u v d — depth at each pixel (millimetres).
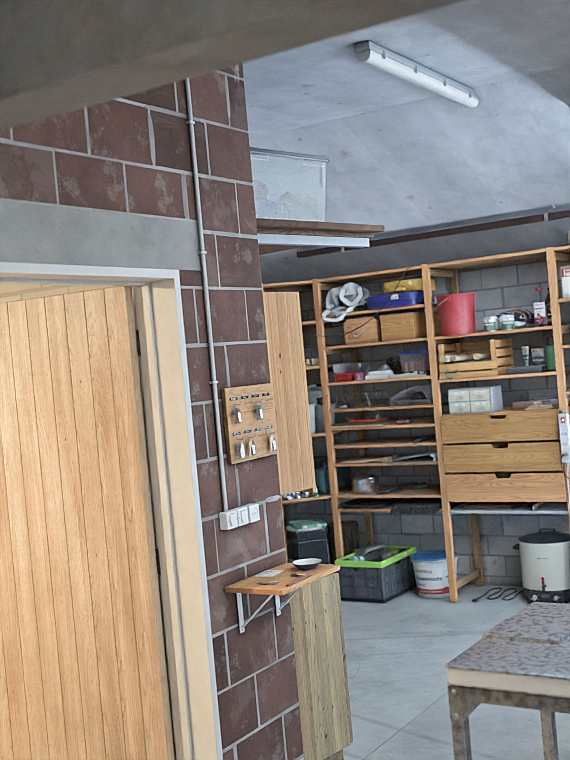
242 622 3643
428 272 6782
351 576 7096
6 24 2100
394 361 7523
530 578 6622
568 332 6521
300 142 6076
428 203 6506
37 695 3835
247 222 3848
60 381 3684
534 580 6597
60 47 2025
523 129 5636
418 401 6910
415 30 4316
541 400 6854
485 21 4278
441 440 6797
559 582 6537
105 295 3556
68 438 3681
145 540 3532
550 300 6351
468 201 6414
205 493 3522
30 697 3854
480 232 6750
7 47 2102
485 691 2900
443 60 4806
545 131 5624
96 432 3616
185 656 3529
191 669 3518
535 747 4290
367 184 6402
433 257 7168
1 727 3941
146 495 3538
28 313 3742
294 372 4174
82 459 3654
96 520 3638
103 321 3567
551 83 5239
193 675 3515
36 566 3798
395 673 5438
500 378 7099
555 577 6537
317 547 7183
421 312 6979
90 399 3618
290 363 4159
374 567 6983
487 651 3058
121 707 3633
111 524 3604
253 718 3674
